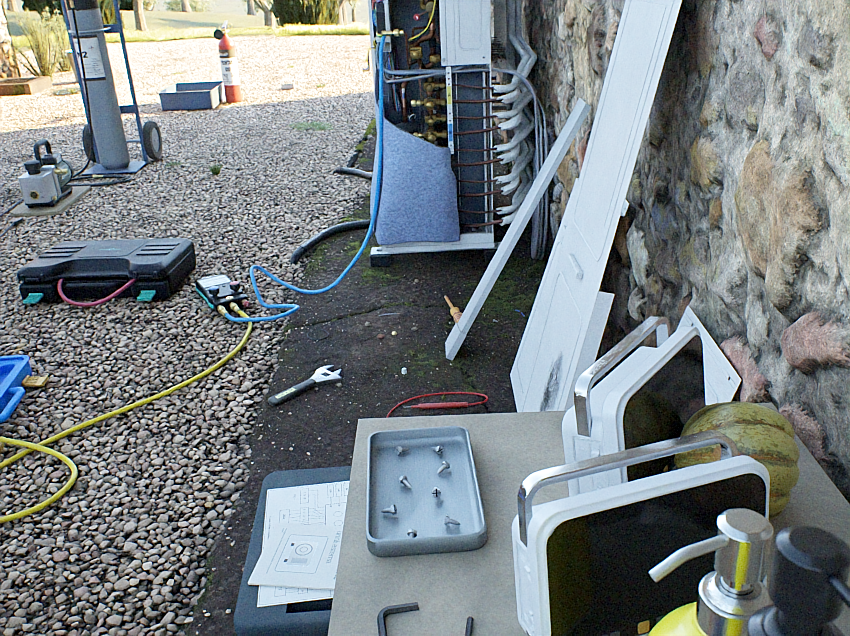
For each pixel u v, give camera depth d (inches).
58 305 97.38
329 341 84.88
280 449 66.97
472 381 75.79
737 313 39.51
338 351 82.70
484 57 88.77
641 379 24.60
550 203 100.21
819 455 30.59
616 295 63.05
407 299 93.86
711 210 40.93
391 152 92.96
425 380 76.21
